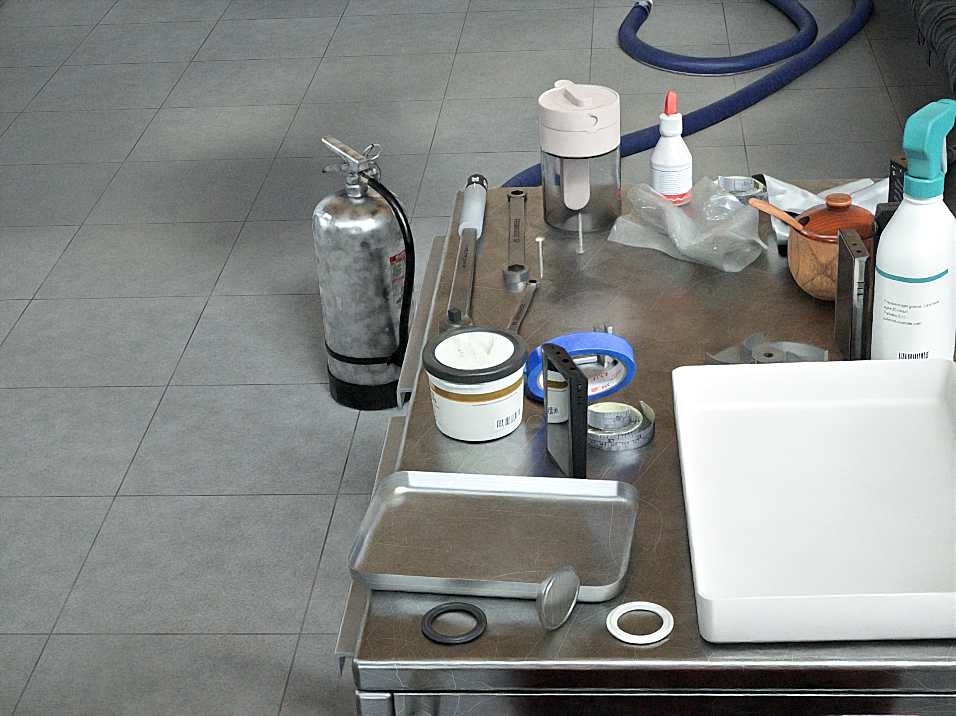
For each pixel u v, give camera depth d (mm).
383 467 1604
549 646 1297
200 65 5230
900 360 1556
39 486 3166
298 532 2984
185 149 4621
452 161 4435
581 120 1868
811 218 1742
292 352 3568
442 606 1343
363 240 3166
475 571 1385
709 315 1751
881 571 1350
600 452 1534
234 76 5122
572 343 1533
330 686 2614
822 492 1452
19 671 2691
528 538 1421
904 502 1431
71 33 5592
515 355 1545
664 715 1296
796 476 1475
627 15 5271
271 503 3070
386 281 3217
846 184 1988
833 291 1741
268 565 2903
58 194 4396
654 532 1420
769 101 4679
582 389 1442
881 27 5168
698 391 1577
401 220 3120
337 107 4837
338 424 3300
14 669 2696
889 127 4463
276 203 4261
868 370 1561
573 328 1744
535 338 1730
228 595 2835
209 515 3048
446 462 1534
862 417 1554
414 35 5364
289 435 3274
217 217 4207
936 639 1277
